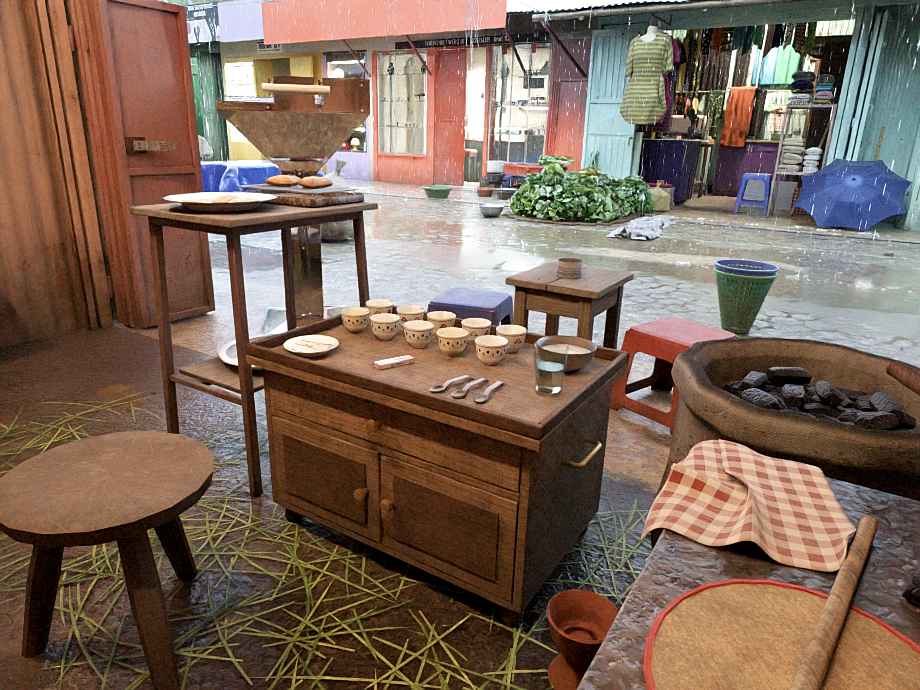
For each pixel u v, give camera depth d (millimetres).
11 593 1103
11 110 2188
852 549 538
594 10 6665
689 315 3029
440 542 1066
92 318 2513
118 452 991
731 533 569
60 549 937
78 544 808
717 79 9462
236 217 1248
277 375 1191
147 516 835
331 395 1124
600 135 7613
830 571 532
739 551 560
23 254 2312
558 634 893
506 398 1029
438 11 8567
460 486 1013
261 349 1168
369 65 10259
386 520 1130
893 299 3494
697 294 3480
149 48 2340
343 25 9460
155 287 1433
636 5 6517
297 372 1129
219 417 1795
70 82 2282
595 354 1228
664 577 524
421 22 8748
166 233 2538
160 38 2368
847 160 6372
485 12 8212
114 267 2511
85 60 2250
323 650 999
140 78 2332
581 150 8584
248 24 10476
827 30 8678
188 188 2585
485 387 1071
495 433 924
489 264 4124
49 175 2330
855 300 3448
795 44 7201
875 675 428
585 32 8298
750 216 6993
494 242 5011
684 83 7136
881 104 6522
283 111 2218
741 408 808
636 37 6569
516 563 992
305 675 952
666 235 5534
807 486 667
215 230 1274
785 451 781
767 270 2602
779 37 7259
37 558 922
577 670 924
